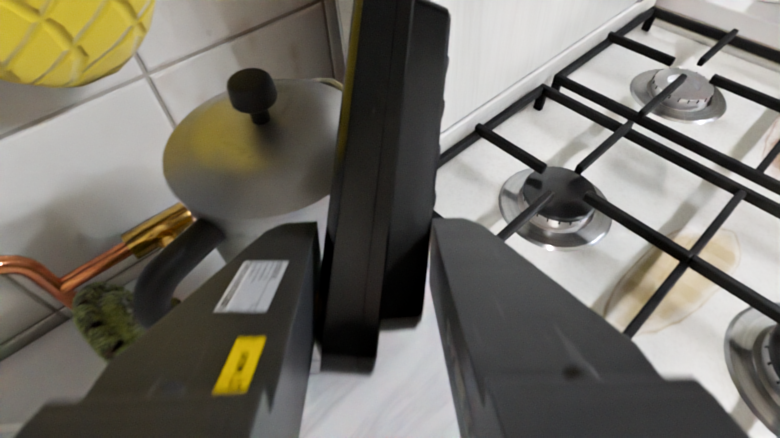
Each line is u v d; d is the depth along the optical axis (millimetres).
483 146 531
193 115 204
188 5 286
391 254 127
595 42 610
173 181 183
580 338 88
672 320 387
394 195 128
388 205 122
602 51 649
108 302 237
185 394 68
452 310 101
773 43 604
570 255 432
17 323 336
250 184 173
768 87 586
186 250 172
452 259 114
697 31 627
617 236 444
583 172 500
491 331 89
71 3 204
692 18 662
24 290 325
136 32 231
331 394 308
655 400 66
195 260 175
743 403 343
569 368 73
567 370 74
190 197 177
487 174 502
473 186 491
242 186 173
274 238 126
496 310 95
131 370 82
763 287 404
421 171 131
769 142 521
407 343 329
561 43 544
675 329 382
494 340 87
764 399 341
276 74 364
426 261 131
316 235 132
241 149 181
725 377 356
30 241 306
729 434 60
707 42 650
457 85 441
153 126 318
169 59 298
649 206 467
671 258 425
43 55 209
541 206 419
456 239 124
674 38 666
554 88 569
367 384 311
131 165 324
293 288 104
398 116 124
